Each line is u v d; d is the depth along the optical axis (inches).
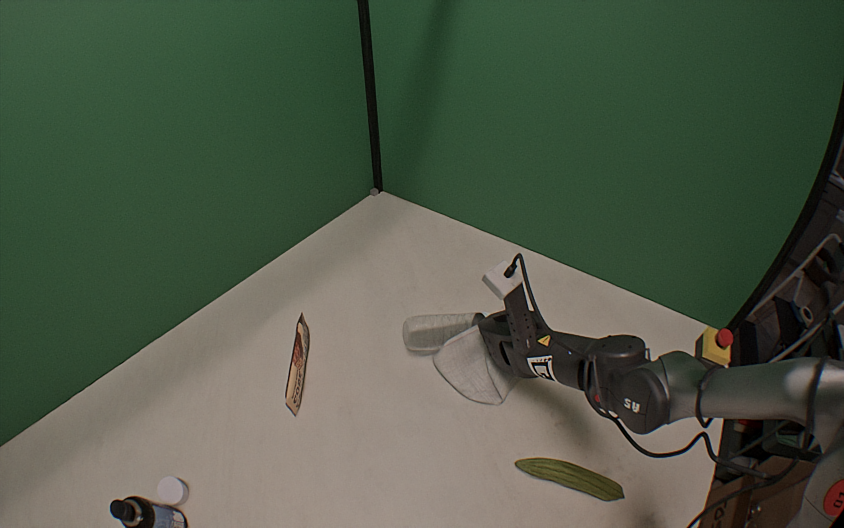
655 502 8.97
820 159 7.08
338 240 33.31
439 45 25.92
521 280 13.82
